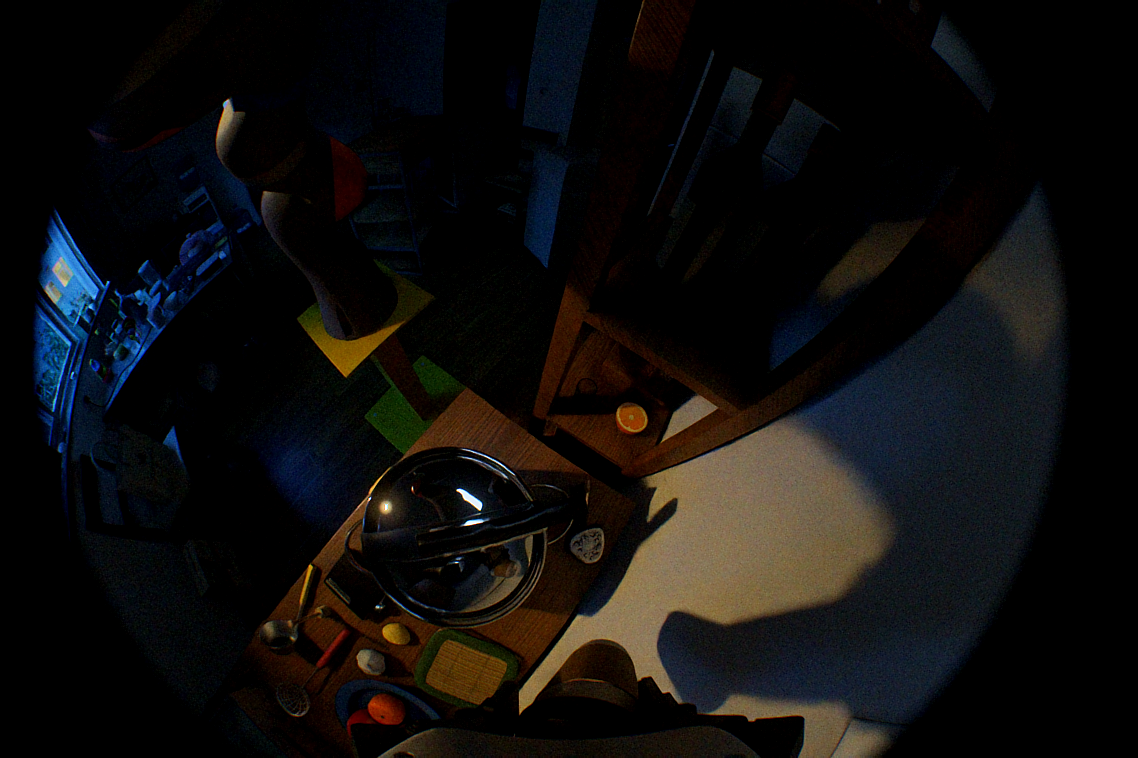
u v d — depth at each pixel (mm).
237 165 135
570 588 352
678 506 340
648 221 474
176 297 492
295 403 1142
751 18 81
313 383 1237
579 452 880
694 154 376
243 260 908
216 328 1205
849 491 107
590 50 1252
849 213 221
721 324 338
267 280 1576
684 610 175
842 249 228
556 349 387
